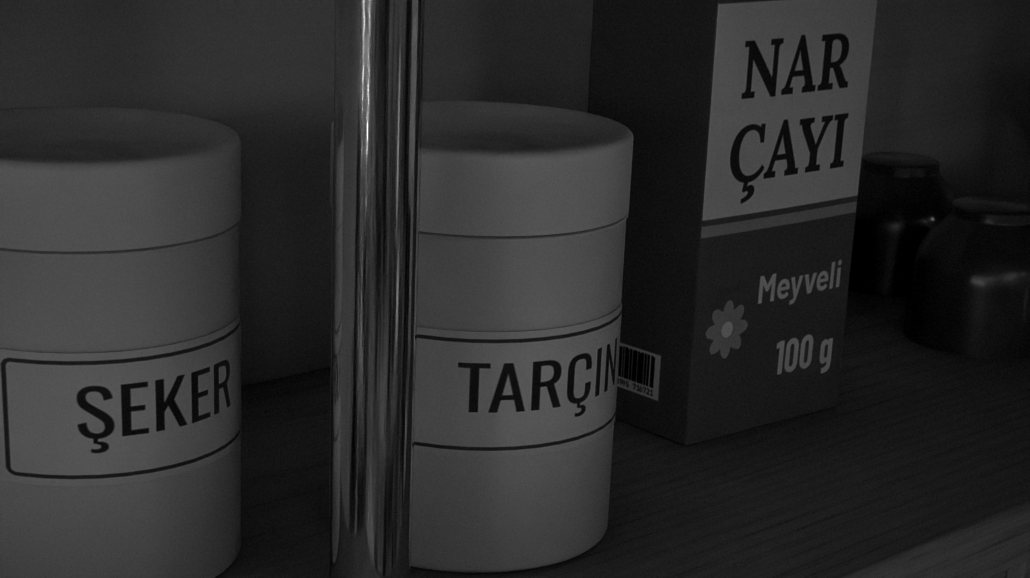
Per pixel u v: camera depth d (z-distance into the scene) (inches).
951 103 38.38
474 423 20.92
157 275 19.42
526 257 20.39
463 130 21.31
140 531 20.19
